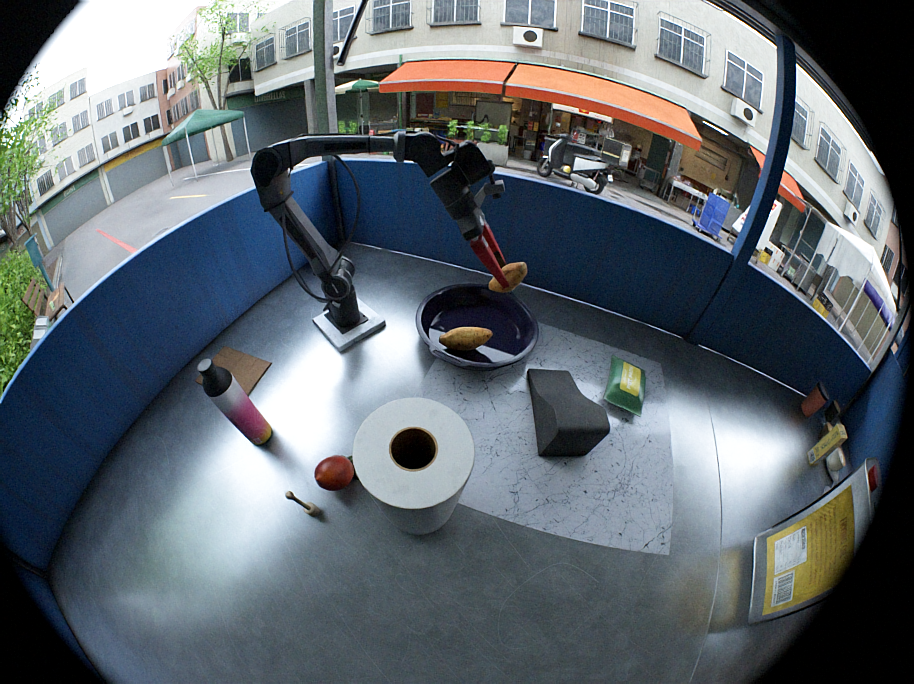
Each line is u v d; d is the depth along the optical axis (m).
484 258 0.507
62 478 0.200
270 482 0.407
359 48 6.691
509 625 0.256
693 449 0.432
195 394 0.519
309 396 0.544
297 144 0.381
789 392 0.486
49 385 0.204
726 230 5.470
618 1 2.959
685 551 0.281
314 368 0.598
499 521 0.381
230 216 0.581
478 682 0.187
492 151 5.874
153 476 0.359
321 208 0.882
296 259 0.860
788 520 0.158
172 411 0.477
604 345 0.666
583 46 4.539
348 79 10.786
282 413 0.510
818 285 2.799
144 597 0.173
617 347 0.662
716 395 0.528
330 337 0.645
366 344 0.655
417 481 0.228
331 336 0.648
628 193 5.741
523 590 0.296
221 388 0.342
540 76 5.159
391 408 0.281
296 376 0.579
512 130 8.368
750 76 2.060
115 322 0.363
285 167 0.397
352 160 0.801
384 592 0.298
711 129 5.699
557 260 0.750
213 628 0.191
